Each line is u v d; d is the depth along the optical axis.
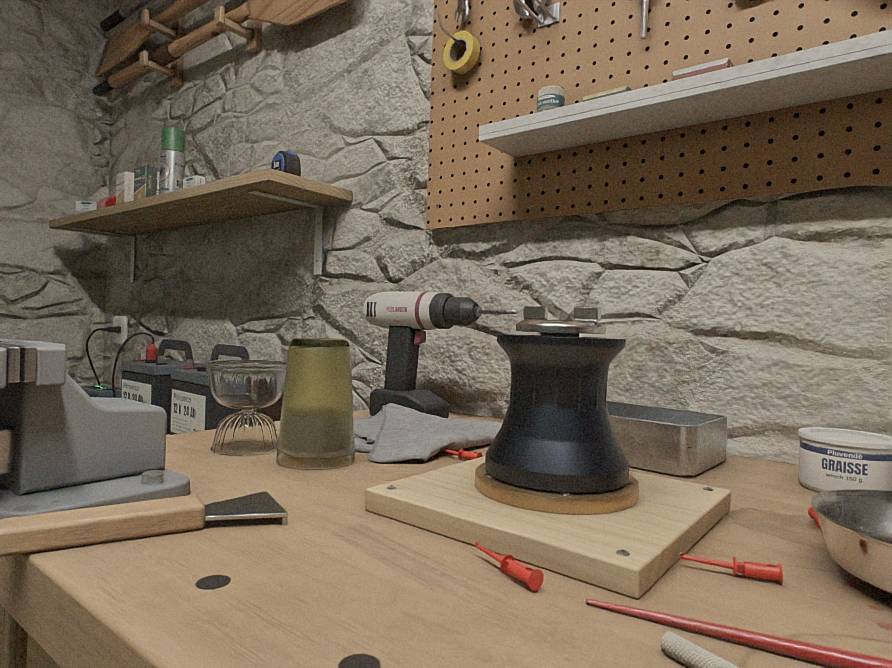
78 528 0.368
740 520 0.468
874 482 0.534
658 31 0.776
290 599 0.309
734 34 0.717
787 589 0.344
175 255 1.645
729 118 0.719
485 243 0.975
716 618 0.305
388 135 1.123
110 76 1.751
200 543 0.382
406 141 1.092
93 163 1.900
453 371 1.012
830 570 0.375
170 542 0.382
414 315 0.874
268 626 0.282
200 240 1.560
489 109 0.945
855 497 0.412
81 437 0.452
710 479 0.597
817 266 0.679
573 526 0.386
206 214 1.392
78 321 1.879
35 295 1.785
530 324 0.452
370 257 1.148
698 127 0.741
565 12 0.862
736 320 0.731
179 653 0.257
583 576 0.342
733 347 0.733
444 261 1.030
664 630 0.291
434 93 1.020
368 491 0.456
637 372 0.809
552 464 0.423
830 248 0.671
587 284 0.858
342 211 1.203
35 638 0.345
